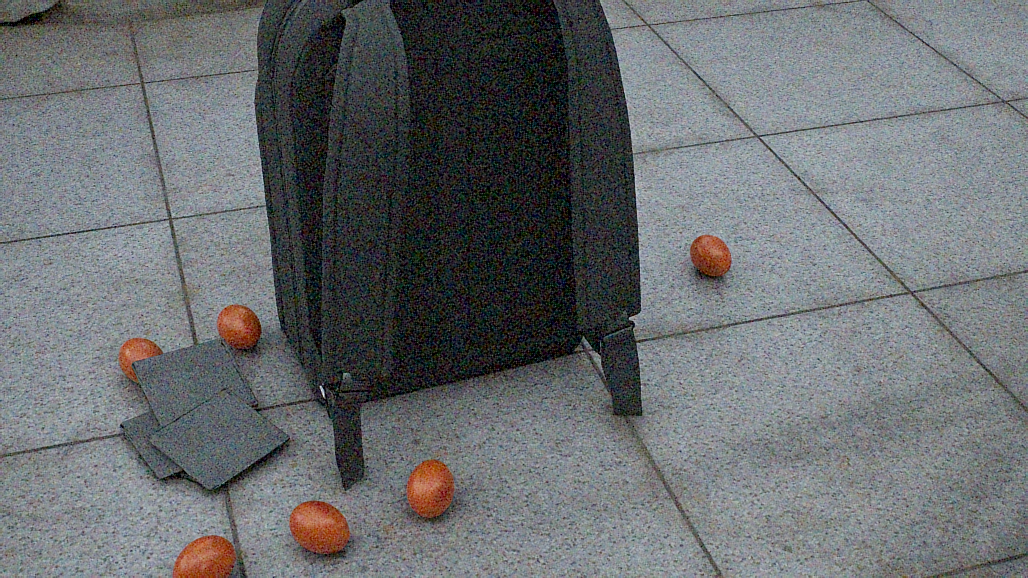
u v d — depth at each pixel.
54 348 1.450
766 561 1.207
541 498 1.270
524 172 1.293
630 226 1.274
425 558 1.203
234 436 1.311
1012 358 1.464
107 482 1.278
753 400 1.397
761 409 1.385
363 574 1.186
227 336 1.432
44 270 1.574
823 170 1.804
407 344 1.351
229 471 1.277
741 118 1.926
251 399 1.361
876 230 1.679
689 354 1.460
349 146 1.098
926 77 2.049
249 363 1.434
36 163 1.784
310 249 1.257
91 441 1.326
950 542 1.231
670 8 2.255
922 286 1.577
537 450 1.326
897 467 1.314
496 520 1.245
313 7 1.172
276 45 1.216
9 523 1.231
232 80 2.000
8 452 1.311
